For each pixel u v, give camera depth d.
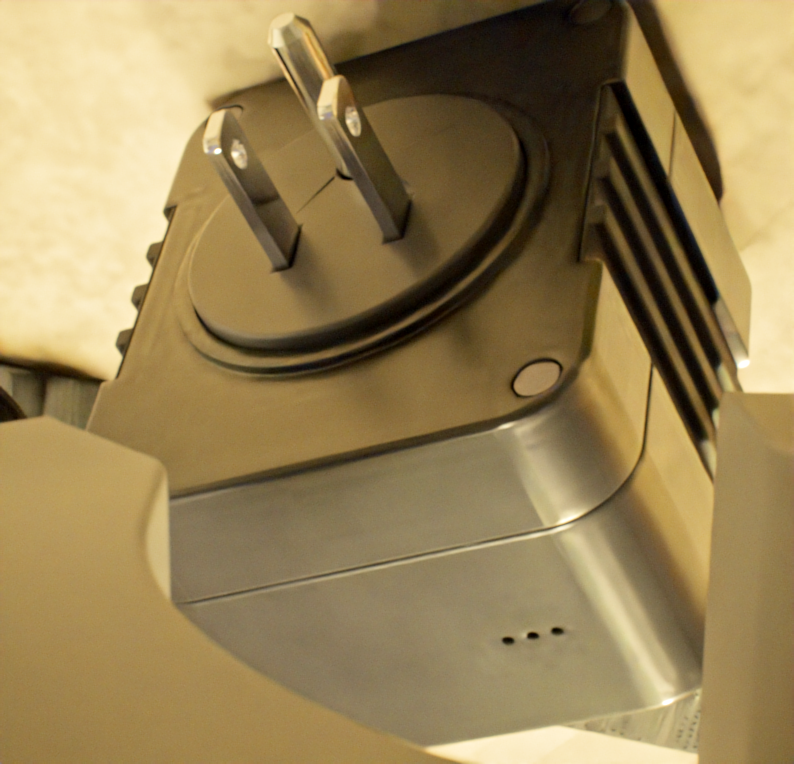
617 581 0.221
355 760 0.093
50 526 0.121
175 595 0.231
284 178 0.249
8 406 0.302
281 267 0.236
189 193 0.262
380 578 0.224
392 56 0.265
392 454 0.213
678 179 0.253
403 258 0.228
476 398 0.212
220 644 0.235
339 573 0.225
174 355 0.239
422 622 0.228
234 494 0.219
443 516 0.217
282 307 0.231
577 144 0.236
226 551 0.225
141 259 0.296
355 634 0.231
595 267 0.219
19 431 0.152
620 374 0.217
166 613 0.106
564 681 0.231
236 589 0.228
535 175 0.232
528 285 0.221
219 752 0.093
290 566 0.225
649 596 0.223
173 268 0.251
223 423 0.226
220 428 0.226
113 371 0.310
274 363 0.228
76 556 0.115
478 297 0.223
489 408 0.210
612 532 0.218
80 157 0.286
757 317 0.288
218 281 0.240
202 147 0.268
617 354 0.218
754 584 0.146
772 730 0.144
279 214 0.237
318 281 0.232
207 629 0.233
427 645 0.230
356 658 0.233
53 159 0.287
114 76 0.277
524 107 0.245
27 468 0.138
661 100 0.253
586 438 0.212
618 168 0.238
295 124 0.263
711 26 0.260
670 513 0.223
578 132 0.237
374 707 0.238
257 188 0.233
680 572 0.225
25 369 0.310
